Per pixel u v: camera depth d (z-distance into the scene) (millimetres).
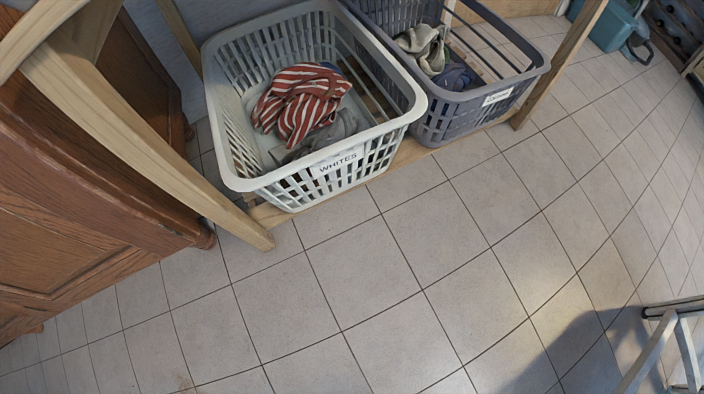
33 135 136
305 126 530
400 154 645
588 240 582
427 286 564
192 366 488
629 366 421
